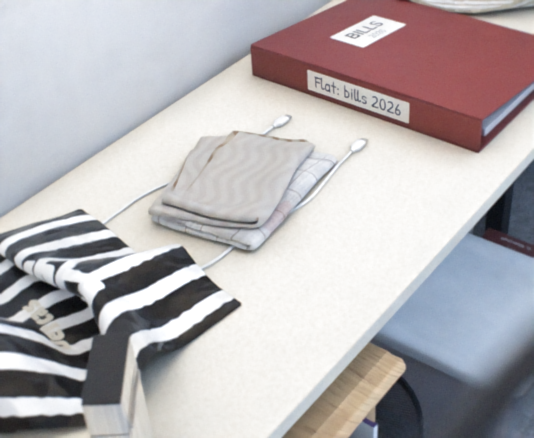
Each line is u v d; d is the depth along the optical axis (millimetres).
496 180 930
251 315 794
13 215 931
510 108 1024
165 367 751
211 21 1112
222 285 827
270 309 799
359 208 906
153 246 877
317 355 752
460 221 881
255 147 981
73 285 760
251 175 932
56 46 925
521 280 1508
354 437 868
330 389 798
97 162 999
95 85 990
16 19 872
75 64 955
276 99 1083
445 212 893
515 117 1022
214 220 868
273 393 722
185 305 788
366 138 1005
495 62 1069
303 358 750
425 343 1401
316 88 1073
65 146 985
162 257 808
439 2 1261
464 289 1500
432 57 1078
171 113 1072
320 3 1292
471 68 1053
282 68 1093
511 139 988
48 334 782
